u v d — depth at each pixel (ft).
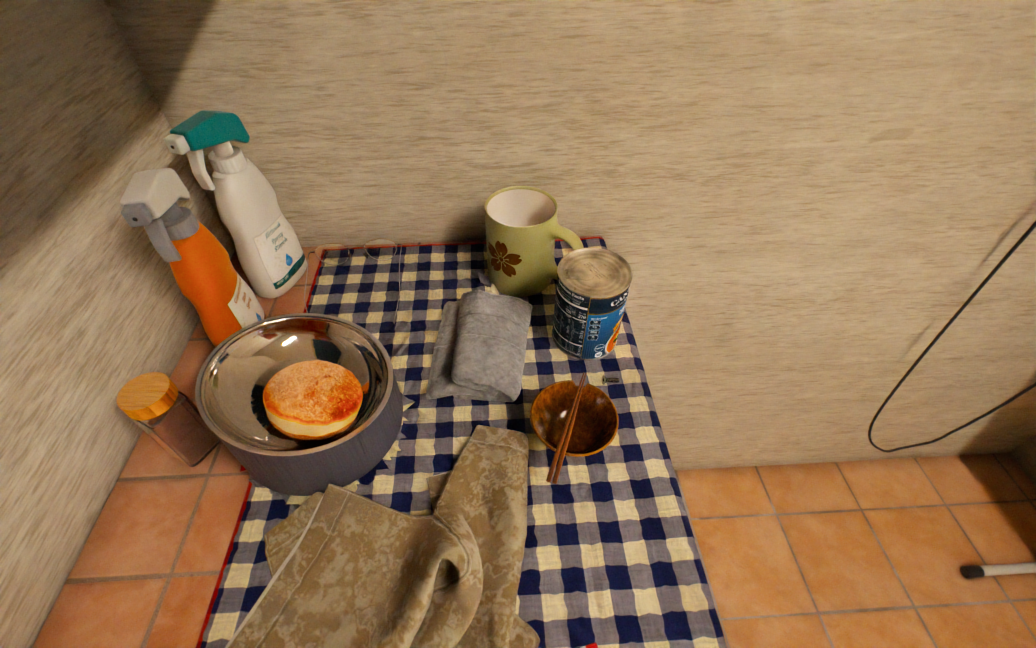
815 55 2.030
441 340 2.096
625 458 1.748
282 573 1.483
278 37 1.877
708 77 2.073
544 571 1.497
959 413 4.329
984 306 3.271
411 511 1.624
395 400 1.719
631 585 1.469
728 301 3.103
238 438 1.471
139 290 1.877
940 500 4.651
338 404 1.512
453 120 2.151
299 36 1.878
